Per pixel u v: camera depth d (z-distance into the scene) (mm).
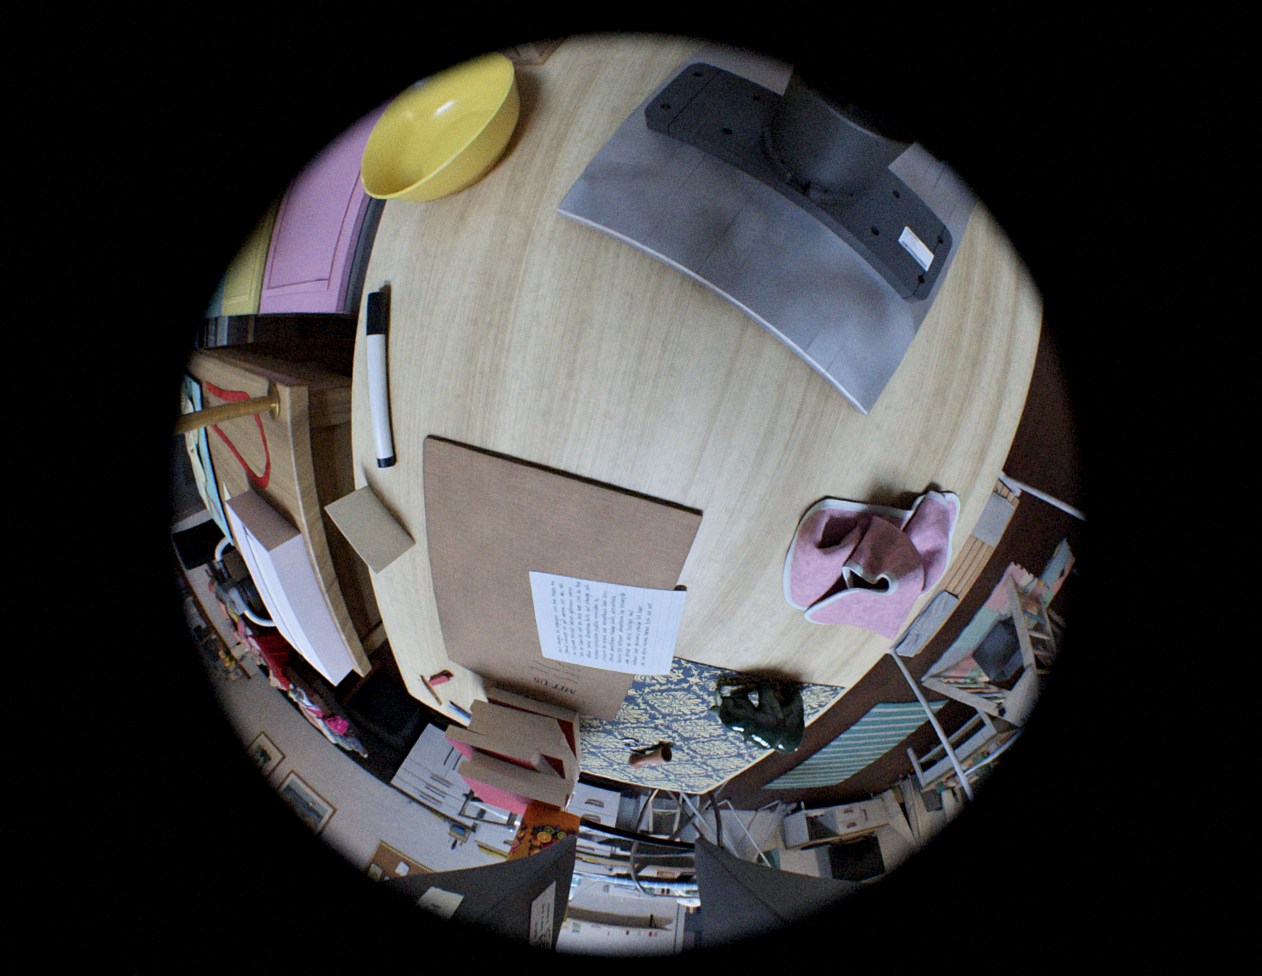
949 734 1383
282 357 586
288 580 212
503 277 153
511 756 223
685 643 234
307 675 948
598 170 114
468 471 200
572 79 88
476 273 154
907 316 115
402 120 78
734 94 74
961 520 158
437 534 228
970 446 138
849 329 128
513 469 194
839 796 1925
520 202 133
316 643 255
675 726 285
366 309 169
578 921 866
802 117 53
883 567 142
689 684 252
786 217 111
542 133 110
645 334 157
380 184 99
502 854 1222
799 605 199
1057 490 594
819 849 1552
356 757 1439
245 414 139
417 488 220
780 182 97
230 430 209
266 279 219
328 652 277
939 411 137
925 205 76
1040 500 647
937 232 81
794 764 1563
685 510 189
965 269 95
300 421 190
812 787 1776
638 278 146
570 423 182
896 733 1347
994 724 844
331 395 228
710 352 156
